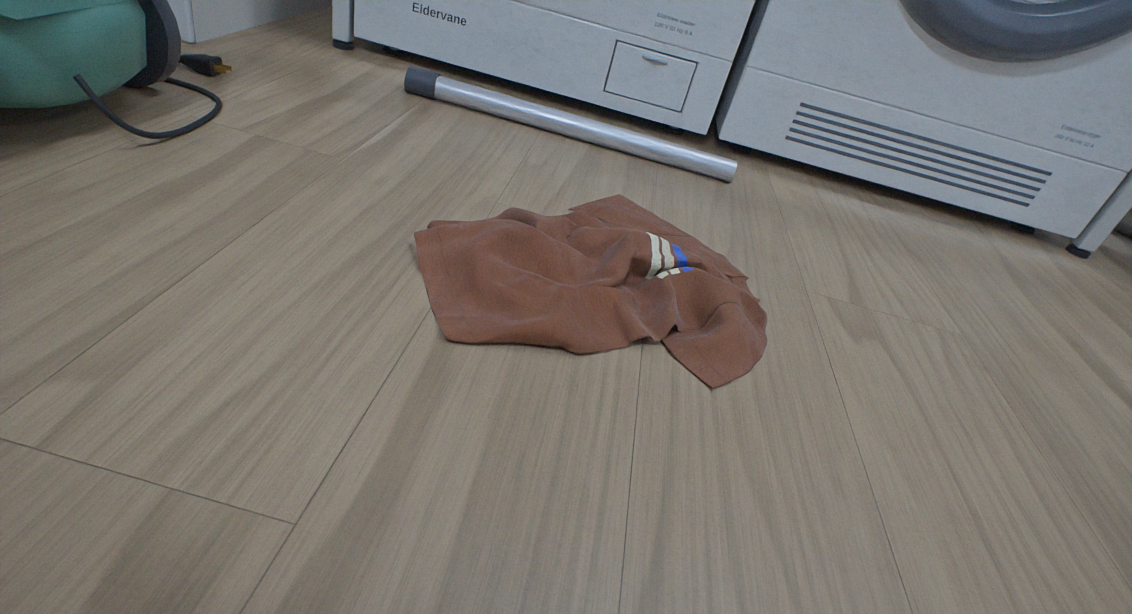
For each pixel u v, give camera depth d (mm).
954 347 667
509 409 442
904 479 476
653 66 971
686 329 571
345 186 654
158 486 336
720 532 396
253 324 454
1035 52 848
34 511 310
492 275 537
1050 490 505
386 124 814
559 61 992
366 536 339
